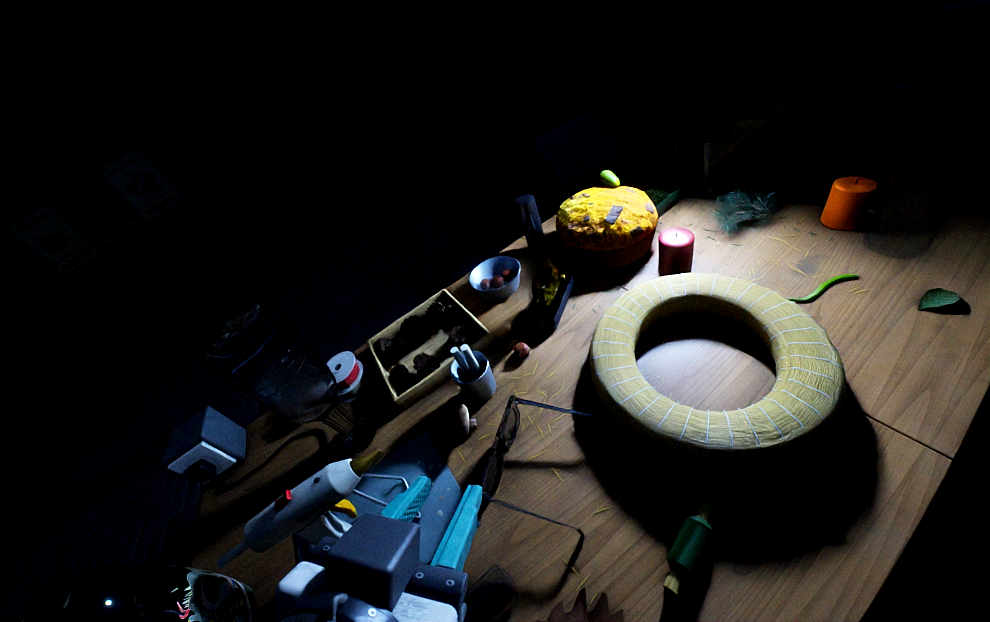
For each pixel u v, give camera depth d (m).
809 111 1.350
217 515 0.499
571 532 0.327
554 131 1.215
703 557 0.256
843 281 0.405
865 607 0.203
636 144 2.810
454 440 0.454
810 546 0.241
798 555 0.240
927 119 0.512
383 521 0.143
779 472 0.290
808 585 0.225
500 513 0.369
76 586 0.216
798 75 2.803
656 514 0.309
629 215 0.551
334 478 0.318
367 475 0.378
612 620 0.254
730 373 0.384
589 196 0.616
